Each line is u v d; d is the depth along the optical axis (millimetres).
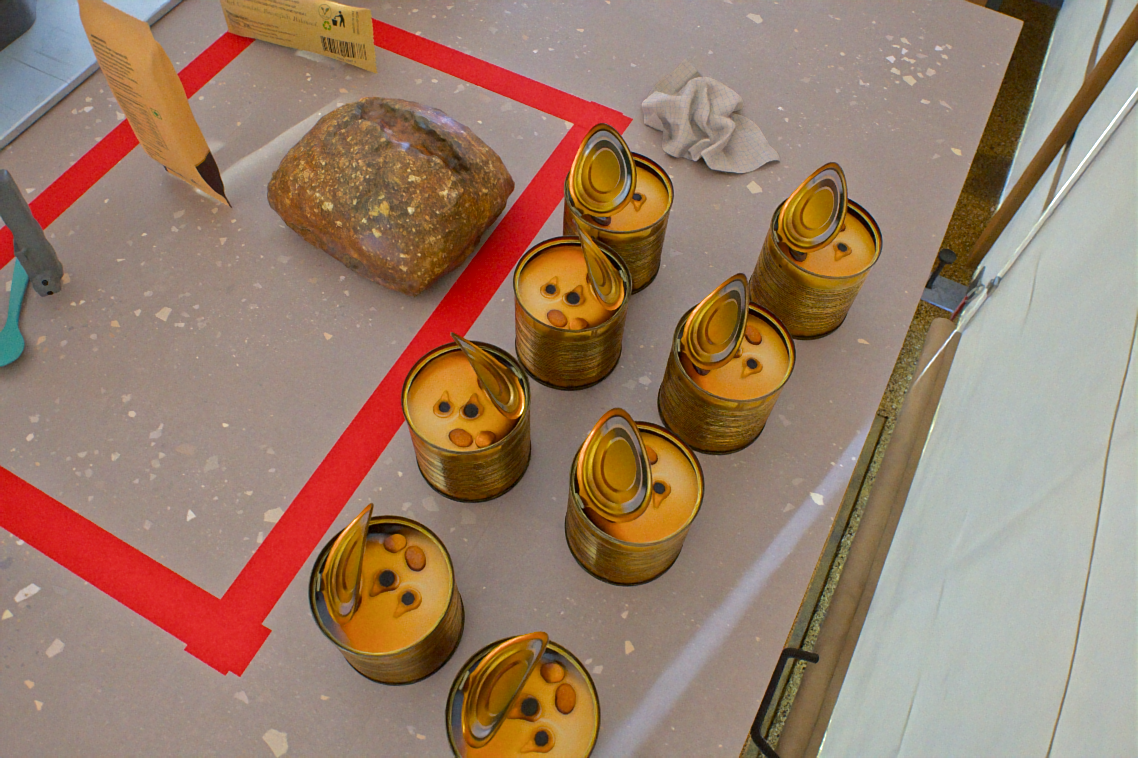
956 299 1568
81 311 631
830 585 1291
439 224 608
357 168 602
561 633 522
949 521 1025
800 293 593
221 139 724
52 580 528
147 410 591
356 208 602
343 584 445
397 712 496
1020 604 712
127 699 494
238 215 682
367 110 640
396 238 602
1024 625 687
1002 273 1384
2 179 557
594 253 559
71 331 622
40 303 634
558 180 711
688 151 720
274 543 545
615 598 535
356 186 599
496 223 685
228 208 685
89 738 482
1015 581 744
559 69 781
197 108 743
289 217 637
